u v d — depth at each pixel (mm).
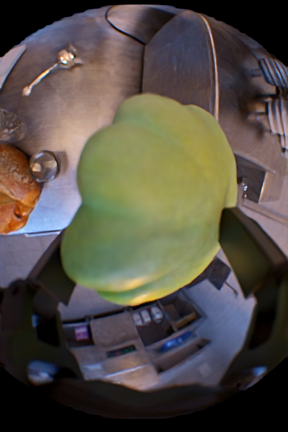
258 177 385
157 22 133
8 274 1074
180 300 2669
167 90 166
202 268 71
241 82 99
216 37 58
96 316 1956
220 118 110
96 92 227
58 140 242
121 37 165
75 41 135
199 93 115
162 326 2281
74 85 201
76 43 140
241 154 148
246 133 135
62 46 131
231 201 65
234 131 125
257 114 127
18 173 180
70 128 242
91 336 1943
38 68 141
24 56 97
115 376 949
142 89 241
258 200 398
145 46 184
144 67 213
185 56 107
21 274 1152
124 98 255
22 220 239
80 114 237
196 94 119
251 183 418
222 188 51
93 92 225
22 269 1140
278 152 209
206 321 1872
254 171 397
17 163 178
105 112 255
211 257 73
